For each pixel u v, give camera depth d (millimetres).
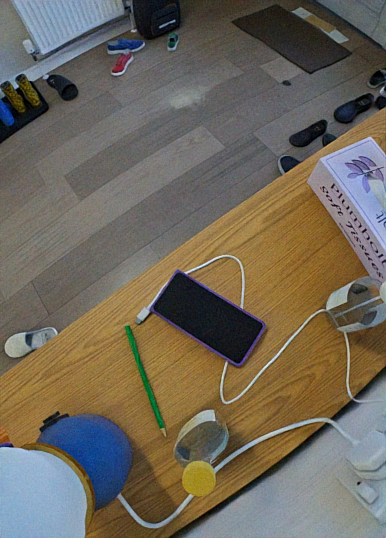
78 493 219
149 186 1408
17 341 1147
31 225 1366
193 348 434
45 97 1611
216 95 1568
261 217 490
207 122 1511
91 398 414
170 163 1441
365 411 381
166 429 401
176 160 1446
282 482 357
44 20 1362
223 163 1437
